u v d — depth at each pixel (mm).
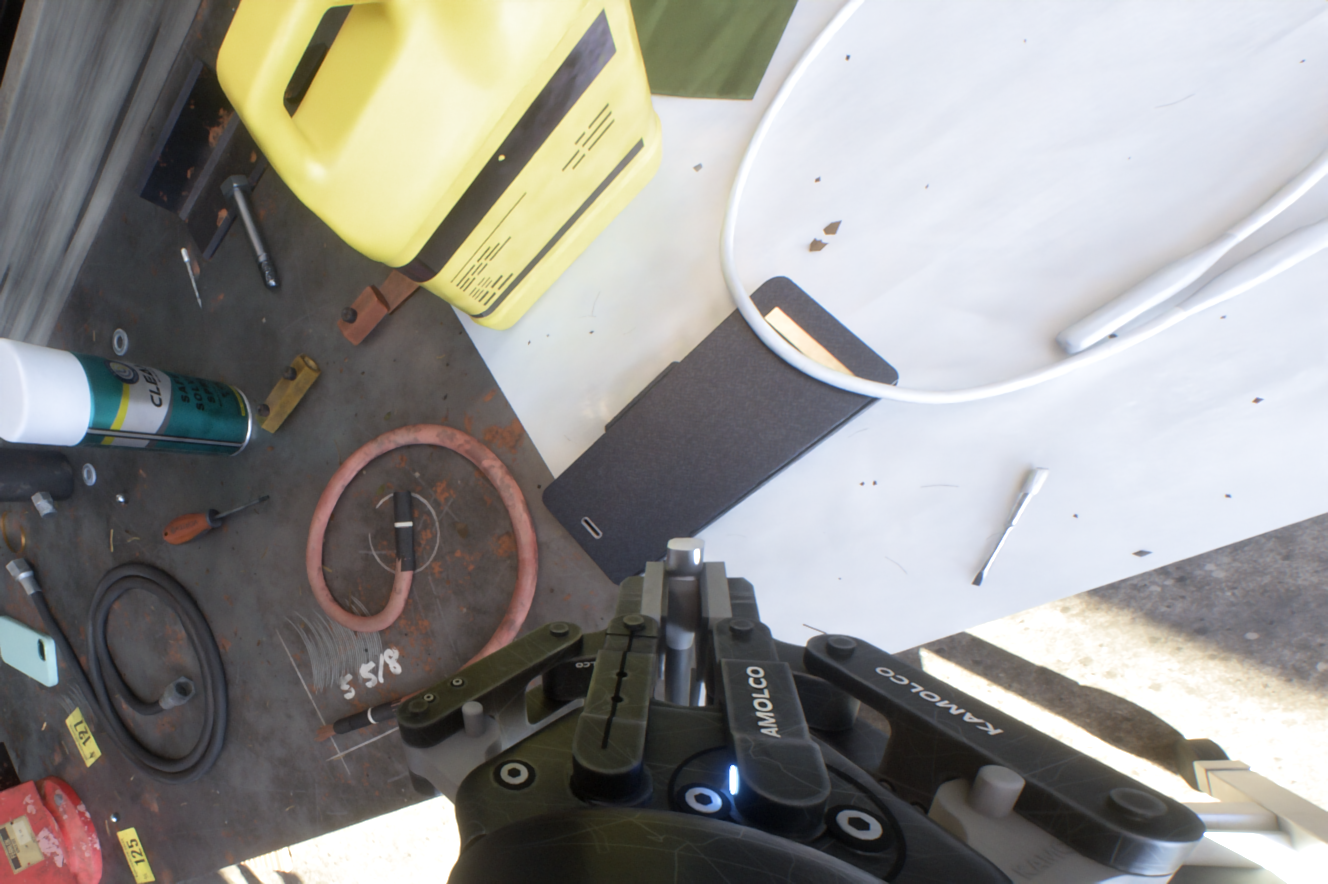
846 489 264
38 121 438
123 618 650
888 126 234
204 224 455
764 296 254
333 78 193
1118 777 84
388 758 459
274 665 517
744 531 290
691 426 280
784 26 245
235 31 167
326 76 194
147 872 734
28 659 794
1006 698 842
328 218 212
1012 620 823
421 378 378
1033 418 227
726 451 273
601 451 306
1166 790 770
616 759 99
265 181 420
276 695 523
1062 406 222
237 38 167
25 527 746
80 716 759
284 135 185
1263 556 690
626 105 222
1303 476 194
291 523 471
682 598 167
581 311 314
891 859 82
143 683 652
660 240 287
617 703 114
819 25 240
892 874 80
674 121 274
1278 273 190
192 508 541
